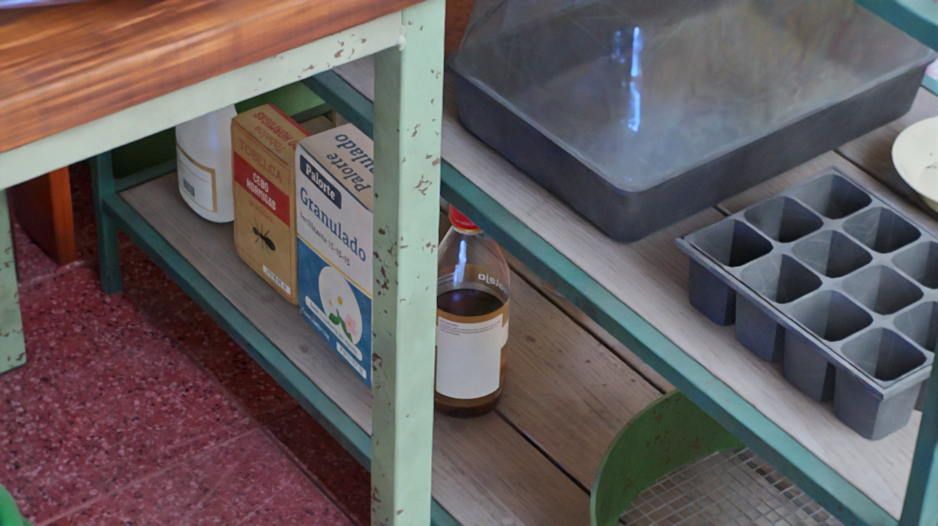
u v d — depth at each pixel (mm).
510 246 1496
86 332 2097
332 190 1795
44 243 2183
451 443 1813
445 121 1598
